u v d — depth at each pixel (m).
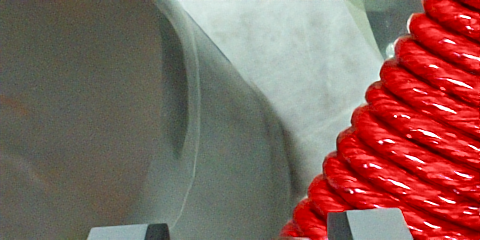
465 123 0.189
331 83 0.519
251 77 0.526
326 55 0.524
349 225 0.112
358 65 0.520
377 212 0.116
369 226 0.112
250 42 0.532
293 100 0.519
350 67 0.520
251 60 0.529
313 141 0.511
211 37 0.536
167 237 0.116
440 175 0.188
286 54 0.527
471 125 0.189
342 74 0.520
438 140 0.189
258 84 0.524
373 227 0.111
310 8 0.533
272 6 0.536
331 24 0.529
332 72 0.521
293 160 0.509
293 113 0.517
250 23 0.535
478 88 0.189
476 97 0.189
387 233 0.109
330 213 0.116
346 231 0.110
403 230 0.110
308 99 0.518
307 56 0.525
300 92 0.520
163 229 0.113
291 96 0.520
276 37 0.531
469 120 0.189
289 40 0.529
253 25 0.534
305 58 0.525
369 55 0.521
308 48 0.526
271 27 0.533
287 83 0.522
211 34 0.536
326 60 0.523
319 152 0.509
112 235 0.111
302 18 0.532
